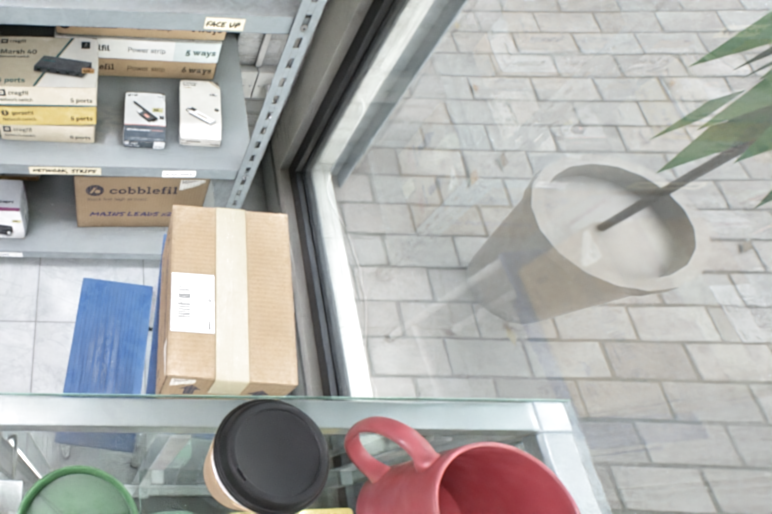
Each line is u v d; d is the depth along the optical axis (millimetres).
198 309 791
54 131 1082
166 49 1122
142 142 1097
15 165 1088
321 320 1308
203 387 787
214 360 762
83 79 985
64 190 1489
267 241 845
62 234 1432
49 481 371
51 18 782
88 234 1435
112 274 1525
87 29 1089
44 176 1506
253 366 760
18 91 983
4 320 1455
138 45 1115
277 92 905
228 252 832
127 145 1107
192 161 1105
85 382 1157
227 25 791
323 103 1303
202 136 1103
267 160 1643
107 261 1541
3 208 1309
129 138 1096
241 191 1159
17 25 1249
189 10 775
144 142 1097
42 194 1481
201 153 1115
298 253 1436
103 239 1430
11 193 1328
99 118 1143
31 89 979
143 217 1406
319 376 1297
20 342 1432
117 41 1107
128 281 1517
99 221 1418
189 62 1156
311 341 1334
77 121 1058
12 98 998
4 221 1349
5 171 1105
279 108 938
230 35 1263
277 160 1572
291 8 785
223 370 754
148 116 1122
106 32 1095
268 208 1626
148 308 1233
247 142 1131
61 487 373
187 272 817
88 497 371
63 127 1071
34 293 1491
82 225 1433
